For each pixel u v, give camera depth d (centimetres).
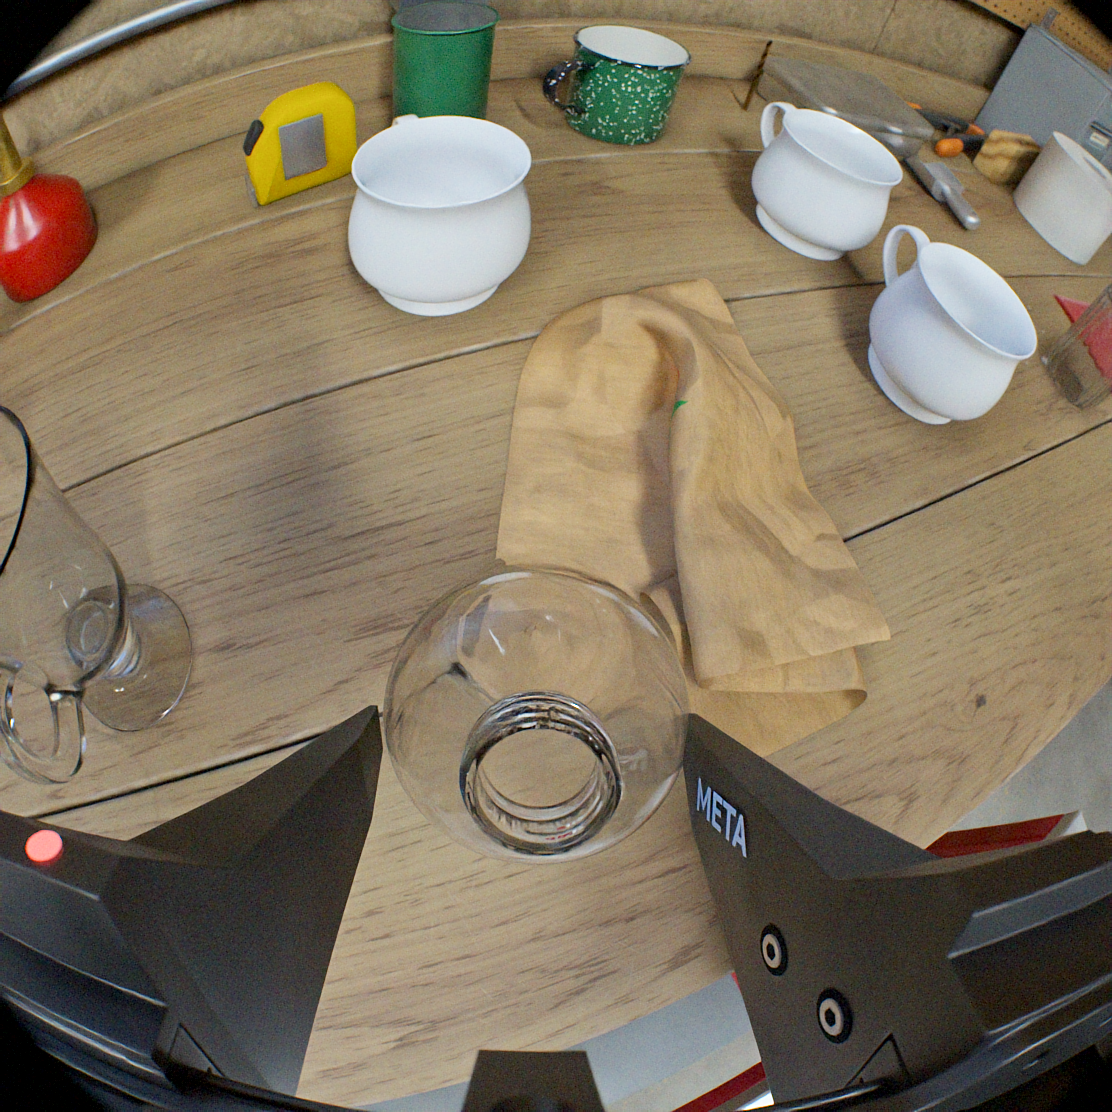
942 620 32.4
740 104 51.9
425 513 30.3
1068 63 46.8
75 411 29.3
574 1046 67.2
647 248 39.9
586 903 24.6
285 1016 7.0
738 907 9.2
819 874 7.1
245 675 26.0
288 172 35.6
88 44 24.9
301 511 29.3
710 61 51.7
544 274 37.5
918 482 35.9
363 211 28.9
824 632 27.8
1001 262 49.6
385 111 43.5
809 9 48.8
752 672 27.2
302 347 33.0
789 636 27.1
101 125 32.2
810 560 29.6
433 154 32.5
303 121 32.6
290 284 34.7
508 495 31.0
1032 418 40.8
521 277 37.1
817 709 29.2
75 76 27.7
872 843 7.5
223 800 7.8
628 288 38.0
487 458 31.9
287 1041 6.8
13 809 20.6
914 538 34.2
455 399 33.0
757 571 27.4
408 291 31.4
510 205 29.9
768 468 31.9
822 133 39.5
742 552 27.5
